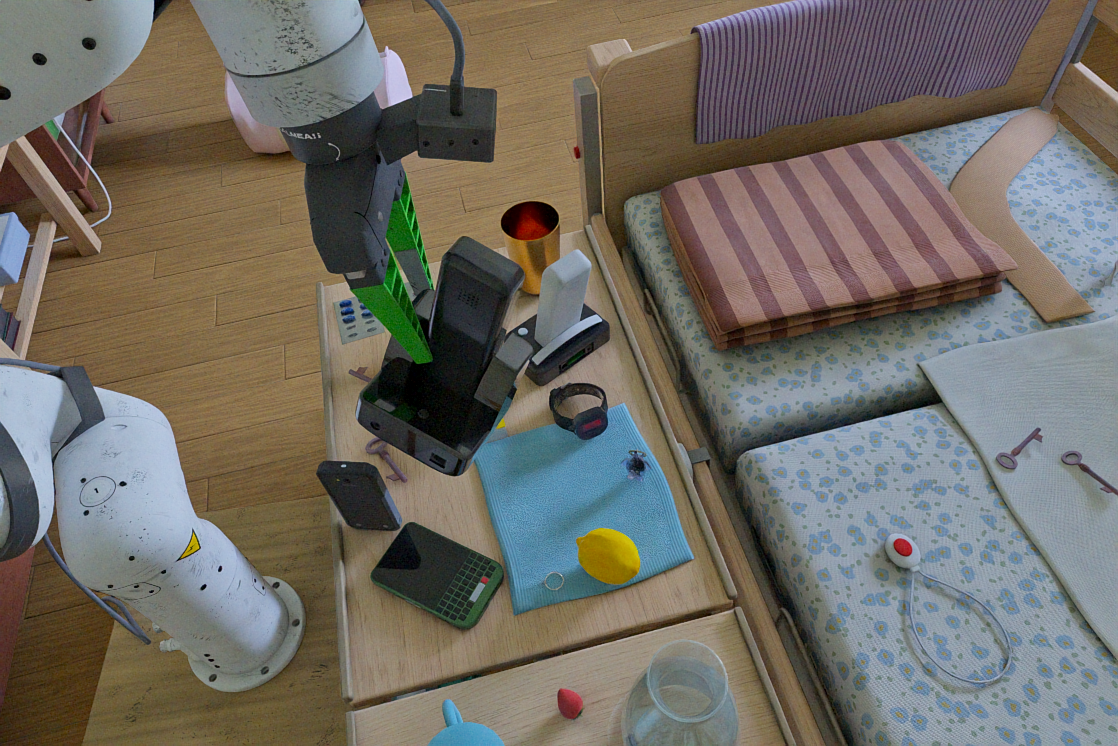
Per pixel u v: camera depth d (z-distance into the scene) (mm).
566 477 923
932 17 1445
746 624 796
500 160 2538
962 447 1156
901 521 1095
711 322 1282
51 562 1778
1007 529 1075
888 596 1033
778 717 742
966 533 1075
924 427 1184
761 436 1233
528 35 2987
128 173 2645
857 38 1446
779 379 1257
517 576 852
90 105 2698
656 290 1485
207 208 2502
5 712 1581
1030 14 1492
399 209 522
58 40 306
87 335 2200
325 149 430
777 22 1378
